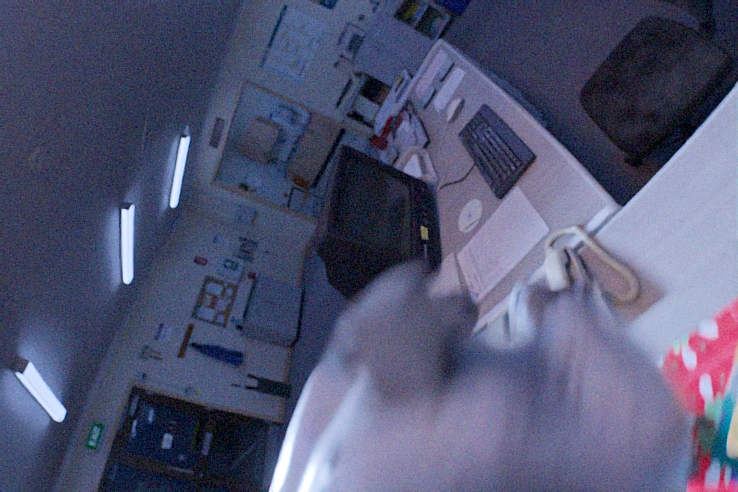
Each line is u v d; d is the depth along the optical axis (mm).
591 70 1655
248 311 5252
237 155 8545
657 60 798
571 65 1819
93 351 3397
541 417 51
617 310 539
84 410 3389
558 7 2068
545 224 804
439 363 63
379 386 61
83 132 1879
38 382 1946
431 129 1657
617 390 54
